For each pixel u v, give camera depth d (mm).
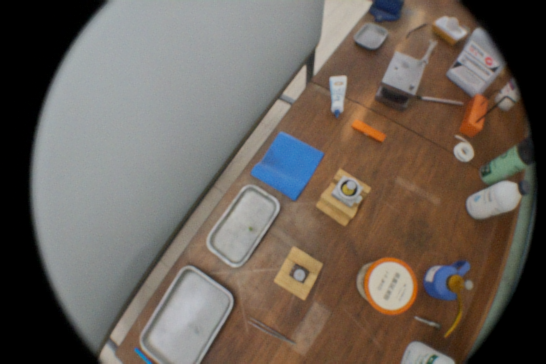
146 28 326
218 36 473
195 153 624
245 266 543
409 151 620
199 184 722
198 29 417
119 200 461
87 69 279
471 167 594
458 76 668
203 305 517
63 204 342
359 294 508
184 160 597
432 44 756
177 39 390
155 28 340
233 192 608
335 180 563
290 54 807
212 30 449
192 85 487
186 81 465
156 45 360
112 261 523
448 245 529
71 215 366
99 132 349
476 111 598
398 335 471
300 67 959
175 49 399
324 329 487
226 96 615
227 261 530
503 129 629
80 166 345
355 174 606
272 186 590
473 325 424
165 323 505
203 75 499
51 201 316
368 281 429
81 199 374
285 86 928
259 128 1669
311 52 975
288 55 798
